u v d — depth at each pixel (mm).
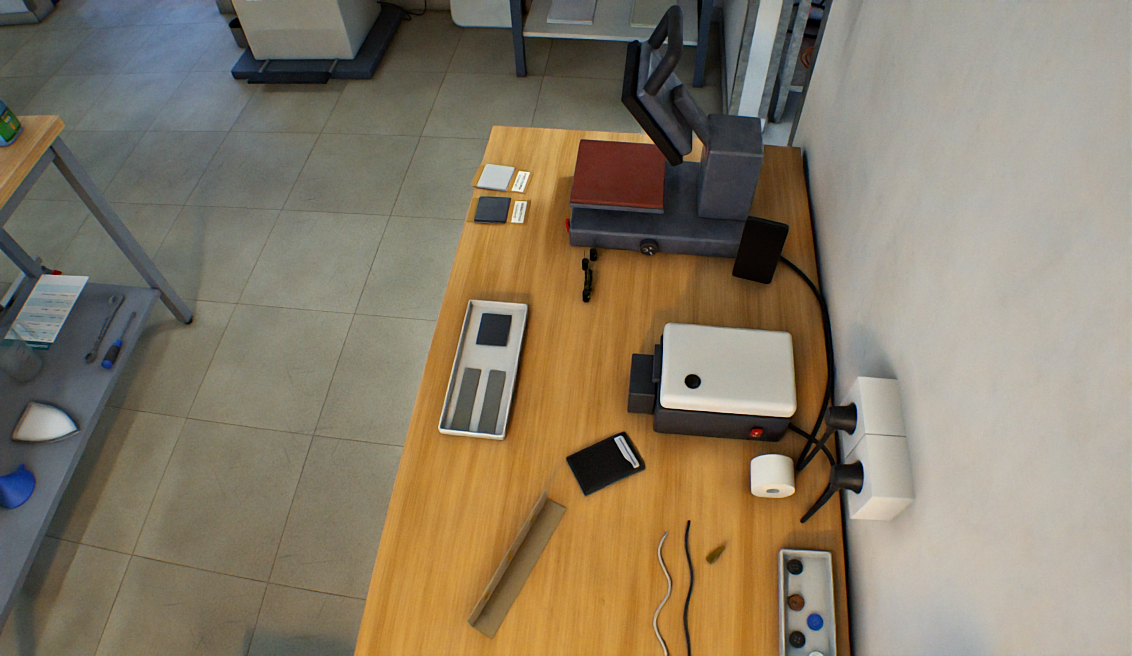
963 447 614
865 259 948
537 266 1177
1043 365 495
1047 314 495
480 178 1294
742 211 1152
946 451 649
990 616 526
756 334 964
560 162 1327
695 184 1227
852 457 791
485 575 879
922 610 655
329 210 2499
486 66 3005
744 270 1140
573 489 948
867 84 976
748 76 2509
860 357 938
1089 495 422
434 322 2203
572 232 1169
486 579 875
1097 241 437
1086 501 425
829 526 911
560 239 1212
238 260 2365
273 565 1745
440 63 3027
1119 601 378
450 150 2678
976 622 547
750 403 903
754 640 827
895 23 863
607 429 1001
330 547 1778
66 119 2901
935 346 698
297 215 2488
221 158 2689
